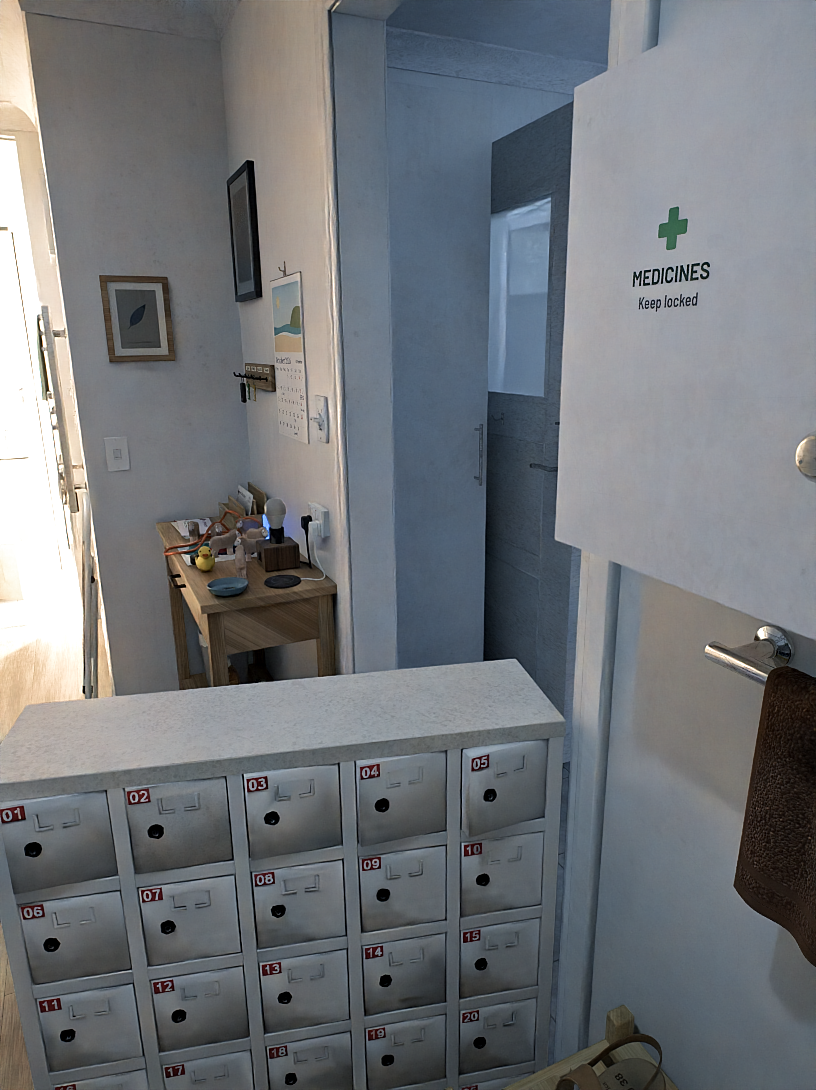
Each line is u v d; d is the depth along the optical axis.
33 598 4.228
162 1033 0.976
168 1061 0.989
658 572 0.595
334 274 1.606
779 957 0.729
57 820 0.862
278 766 0.901
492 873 1.008
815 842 0.594
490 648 2.868
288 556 2.007
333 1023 1.025
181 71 2.298
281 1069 1.029
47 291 3.429
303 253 1.822
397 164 2.058
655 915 0.896
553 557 2.375
